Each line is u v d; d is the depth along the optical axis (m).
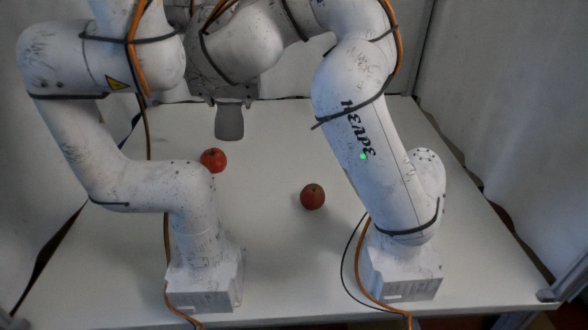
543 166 0.650
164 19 0.344
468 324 1.442
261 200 0.809
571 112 0.584
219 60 0.432
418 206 0.381
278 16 0.409
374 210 0.403
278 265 0.661
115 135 0.994
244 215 0.770
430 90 1.096
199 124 1.099
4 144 0.607
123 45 0.324
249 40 0.405
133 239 0.721
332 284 0.626
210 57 0.434
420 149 0.494
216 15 0.436
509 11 0.729
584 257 0.526
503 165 0.736
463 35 0.906
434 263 0.573
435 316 0.625
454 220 0.748
